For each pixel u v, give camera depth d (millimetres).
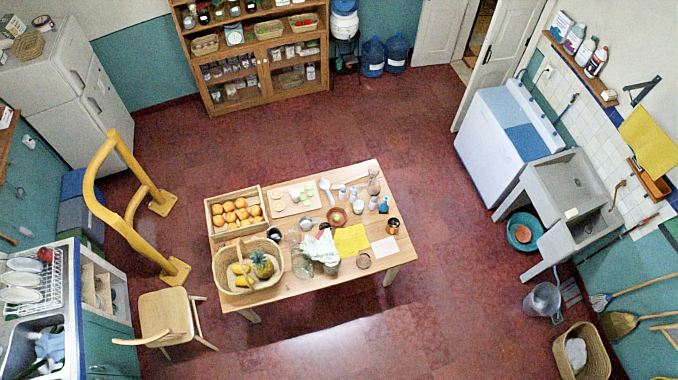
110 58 2904
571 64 2137
